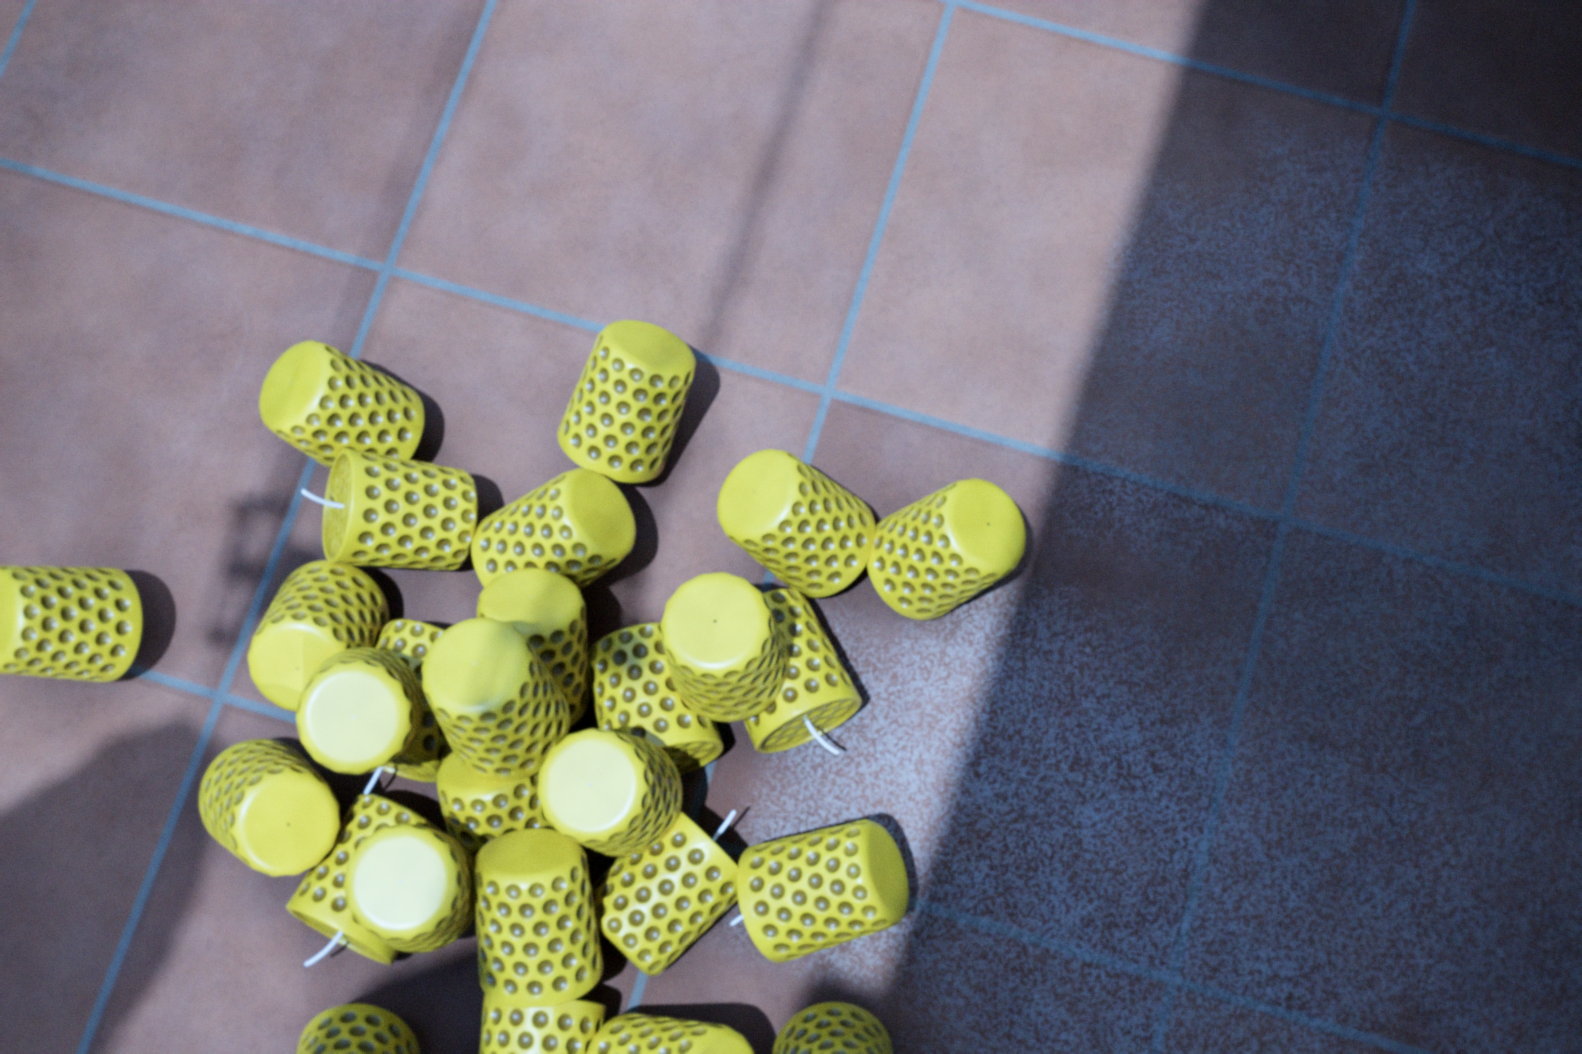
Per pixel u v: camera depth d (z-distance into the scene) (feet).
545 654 4.260
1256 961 4.367
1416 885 4.414
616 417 4.452
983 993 4.347
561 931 4.051
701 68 4.979
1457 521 4.651
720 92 4.960
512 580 4.318
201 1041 4.315
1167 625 4.579
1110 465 4.688
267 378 4.496
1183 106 4.952
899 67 4.981
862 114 4.944
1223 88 4.966
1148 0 5.035
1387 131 4.934
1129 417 4.722
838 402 4.731
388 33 5.005
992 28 5.012
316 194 4.880
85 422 4.713
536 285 4.813
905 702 4.528
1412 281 4.821
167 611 4.584
